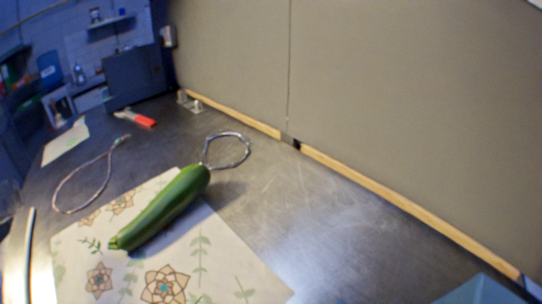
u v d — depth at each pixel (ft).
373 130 0.932
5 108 2.800
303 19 0.914
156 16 2.369
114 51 5.531
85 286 0.559
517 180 0.391
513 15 0.187
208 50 1.718
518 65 0.265
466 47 0.424
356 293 0.628
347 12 0.730
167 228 0.884
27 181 1.081
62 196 0.992
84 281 0.576
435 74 0.581
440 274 0.604
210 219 0.941
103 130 1.812
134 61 2.107
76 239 0.747
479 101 0.469
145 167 1.272
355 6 0.686
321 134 1.209
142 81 2.324
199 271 0.722
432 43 0.529
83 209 0.927
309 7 0.850
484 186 0.545
